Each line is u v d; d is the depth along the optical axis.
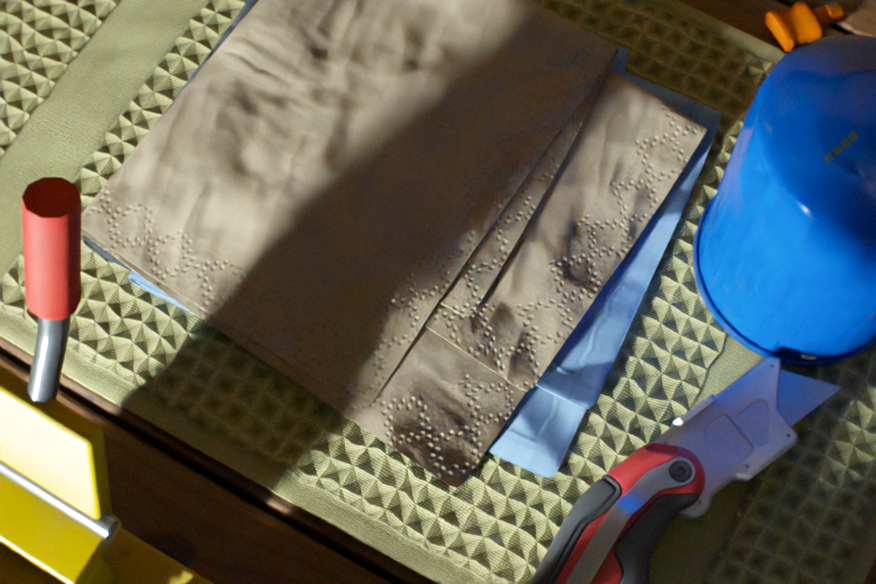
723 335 0.491
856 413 0.480
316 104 0.511
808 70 0.421
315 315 0.483
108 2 0.545
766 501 0.466
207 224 0.494
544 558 0.440
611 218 0.503
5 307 0.491
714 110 0.527
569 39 0.521
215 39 0.538
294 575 0.458
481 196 0.498
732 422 0.464
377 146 0.506
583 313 0.488
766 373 0.471
